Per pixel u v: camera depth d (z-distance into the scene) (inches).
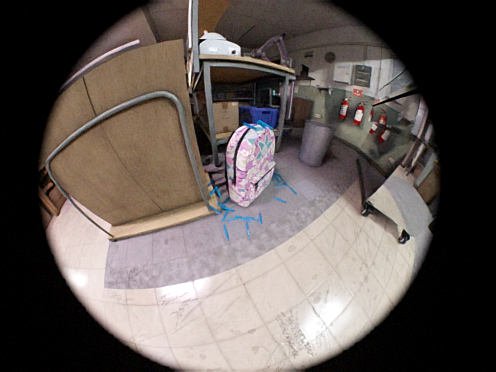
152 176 14.52
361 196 25.23
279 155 45.43
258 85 144.36
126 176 12.04
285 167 38.24
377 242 12.85
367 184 21.14
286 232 20.08
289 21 29.72
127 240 16.31
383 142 17.72
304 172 35.88
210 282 13.21
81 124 4.09
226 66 20.19
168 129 11.30
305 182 31.75
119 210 14.90
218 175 34.99
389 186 12.22
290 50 64.85
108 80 3.76
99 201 11.09
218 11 10.57
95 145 6.75
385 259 8.77
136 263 13.11
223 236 19.96
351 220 19.62
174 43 4.78
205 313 9.05
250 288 12.57
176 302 9.67
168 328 5.64
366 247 13.25
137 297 8.12
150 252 15.67
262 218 23.01
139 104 7.58
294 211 23.91
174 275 13.29
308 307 8.62
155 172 14.36
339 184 30.46
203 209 22.67
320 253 15.58
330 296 8.90
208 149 50.97
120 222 16.92
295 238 18.85
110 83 4.13
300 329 5.92
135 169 12.26
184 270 14.30
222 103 31.15
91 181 8.52
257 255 16.97
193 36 11.43
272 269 14.80
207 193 23.25
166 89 8.04
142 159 11.98
